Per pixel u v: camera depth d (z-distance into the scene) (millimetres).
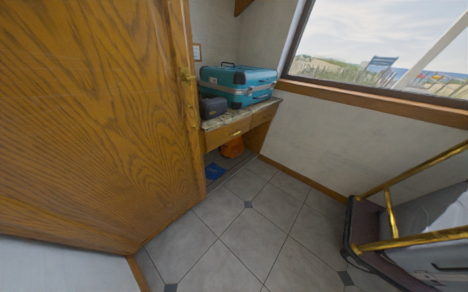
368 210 973
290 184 1439
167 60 354
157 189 610
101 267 554
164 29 315
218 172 1367
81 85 264
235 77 665
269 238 998
